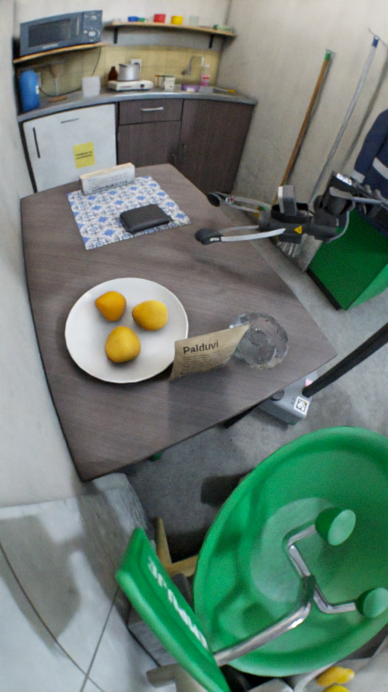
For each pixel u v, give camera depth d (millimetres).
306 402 1063
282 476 236
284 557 229
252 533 229
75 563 158
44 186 1239
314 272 1596
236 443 1112
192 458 1065
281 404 1051
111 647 100
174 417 400
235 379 440
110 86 1037
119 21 674
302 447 223
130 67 921
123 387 413
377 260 1131
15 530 113
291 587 207
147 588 59
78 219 594
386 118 595
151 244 571
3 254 351
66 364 419
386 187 807
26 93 738
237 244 604
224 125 1359
